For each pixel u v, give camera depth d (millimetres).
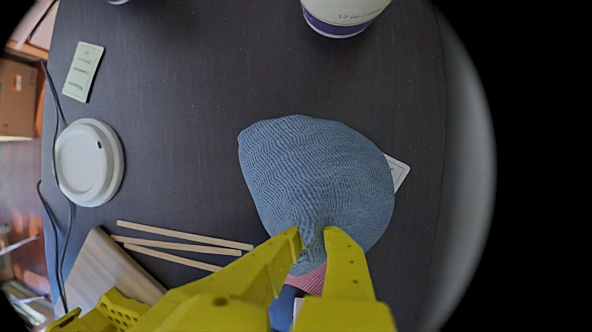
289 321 186
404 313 162
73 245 244
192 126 200
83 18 229
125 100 217
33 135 1320
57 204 247
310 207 103
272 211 128
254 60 184
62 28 238
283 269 92
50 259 257
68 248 246
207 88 195
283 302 187
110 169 212
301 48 175
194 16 196
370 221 132
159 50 206
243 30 185
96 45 224
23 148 1353
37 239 1356
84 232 238
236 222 194
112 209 226
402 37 155
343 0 113
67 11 236
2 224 1476
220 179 196
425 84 153
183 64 200
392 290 165
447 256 176
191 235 204
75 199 220
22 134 1245
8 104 1135
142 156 214
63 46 237
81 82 225
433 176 155
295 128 149
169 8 201
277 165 133
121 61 217
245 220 192
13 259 1463
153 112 209
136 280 210
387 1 115
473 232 145
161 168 210
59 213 247
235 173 193
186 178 204
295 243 101
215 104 194
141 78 211
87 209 235
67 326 170
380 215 135
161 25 204
